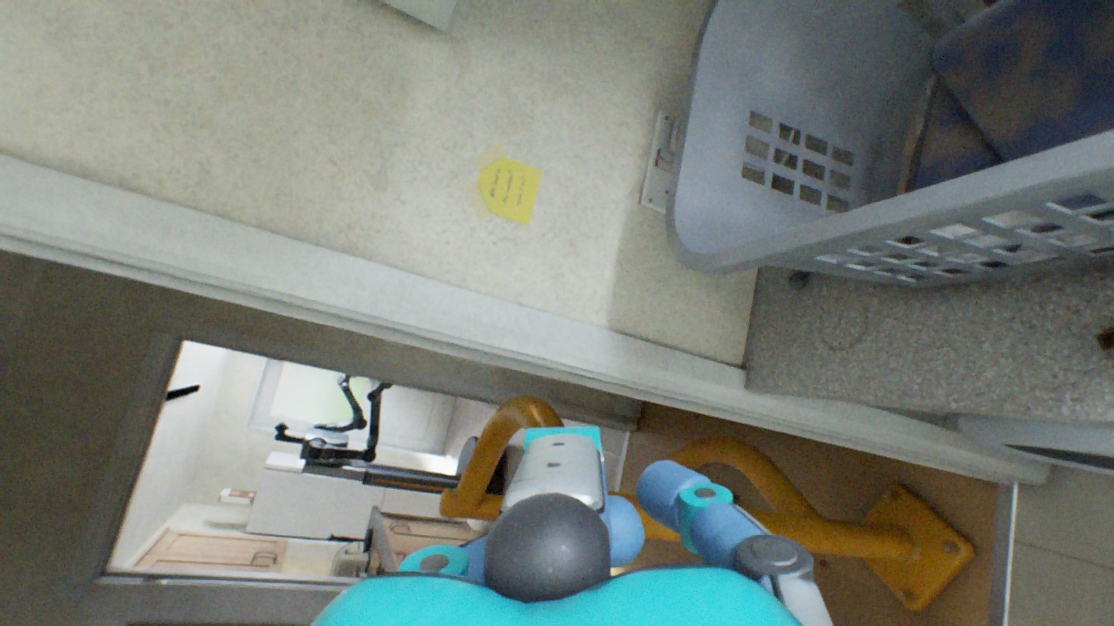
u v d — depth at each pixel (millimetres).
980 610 1185
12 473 1664
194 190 511
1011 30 465
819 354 671
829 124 646
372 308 567
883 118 659
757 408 794
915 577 1291
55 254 504
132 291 1805
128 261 487
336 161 566
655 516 143
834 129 648
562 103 686
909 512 1339
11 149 457
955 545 1225
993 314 502
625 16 733
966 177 291
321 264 543
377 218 582
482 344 627
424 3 551
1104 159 239
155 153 499
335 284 548
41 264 1705
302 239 549
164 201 489
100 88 484
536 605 52
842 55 621
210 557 3114
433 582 54
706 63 602
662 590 51
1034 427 655
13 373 1674
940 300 550
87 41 482
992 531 1201
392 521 3777
